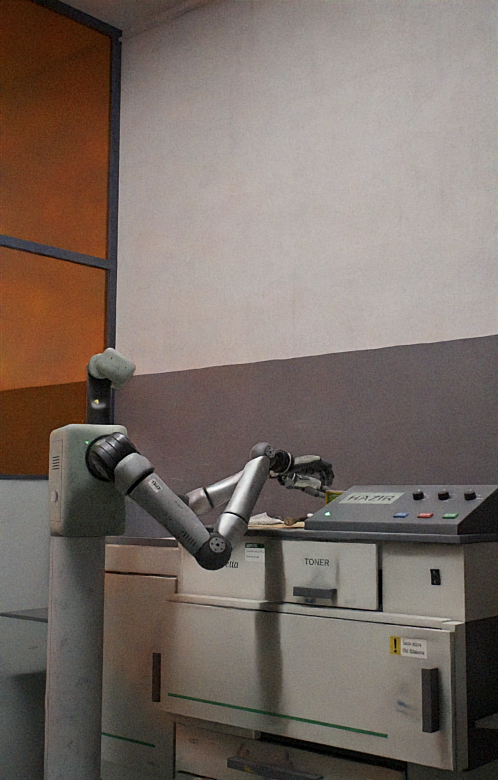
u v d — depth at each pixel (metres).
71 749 2.547
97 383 2.735
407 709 2.261
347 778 2.404
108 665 3.035
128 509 4.218
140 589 2.973
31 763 3.854
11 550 3.859
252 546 2.698
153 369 4.197
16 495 3.897
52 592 2.620
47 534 3.997
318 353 3.621
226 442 3.881
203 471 3.948
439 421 3.261
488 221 3.210
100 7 4.334
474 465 3.161
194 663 2.711
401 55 3.499
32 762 3.858
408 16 3.495
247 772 2.611
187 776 2.750
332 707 2.397
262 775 2.534
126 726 2.958
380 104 3.540
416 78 3.448
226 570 2.753
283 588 2.587
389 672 2.301
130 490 2.476
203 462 3.953
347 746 2.358
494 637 2.402
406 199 3.429
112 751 2.988
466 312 3.232
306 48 3.797
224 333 3.943
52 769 2.553
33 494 3.960
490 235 3.200
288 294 3.742
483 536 2.347
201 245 4.076
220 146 4.057
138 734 2.921
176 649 2.760
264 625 2.561
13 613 3.625
